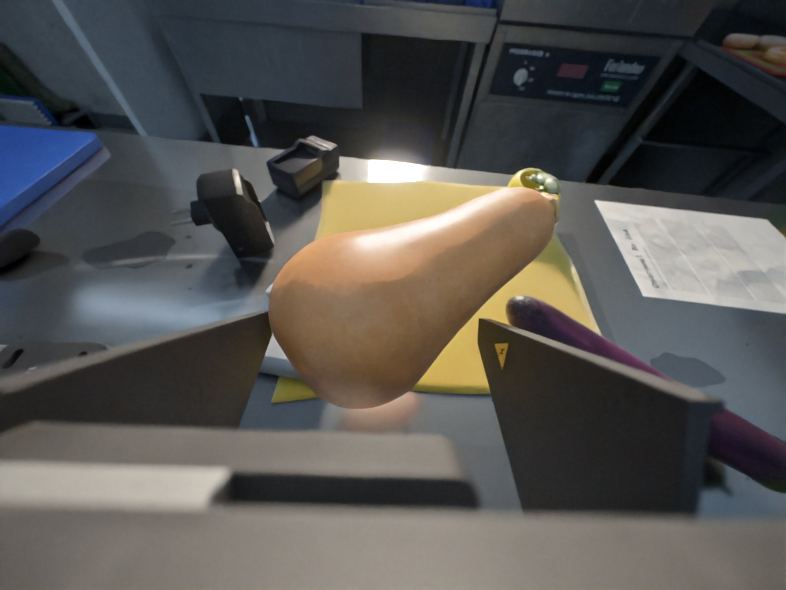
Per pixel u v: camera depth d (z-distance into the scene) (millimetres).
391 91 1770
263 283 281
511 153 1317
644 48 972
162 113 1318
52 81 1977
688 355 254
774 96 694
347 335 76
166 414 53
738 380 242
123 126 2193
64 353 202
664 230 355
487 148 1312
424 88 1734
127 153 405
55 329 243
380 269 82
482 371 235
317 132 1886
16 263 282
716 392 235
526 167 1363
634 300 288
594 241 337
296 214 343
